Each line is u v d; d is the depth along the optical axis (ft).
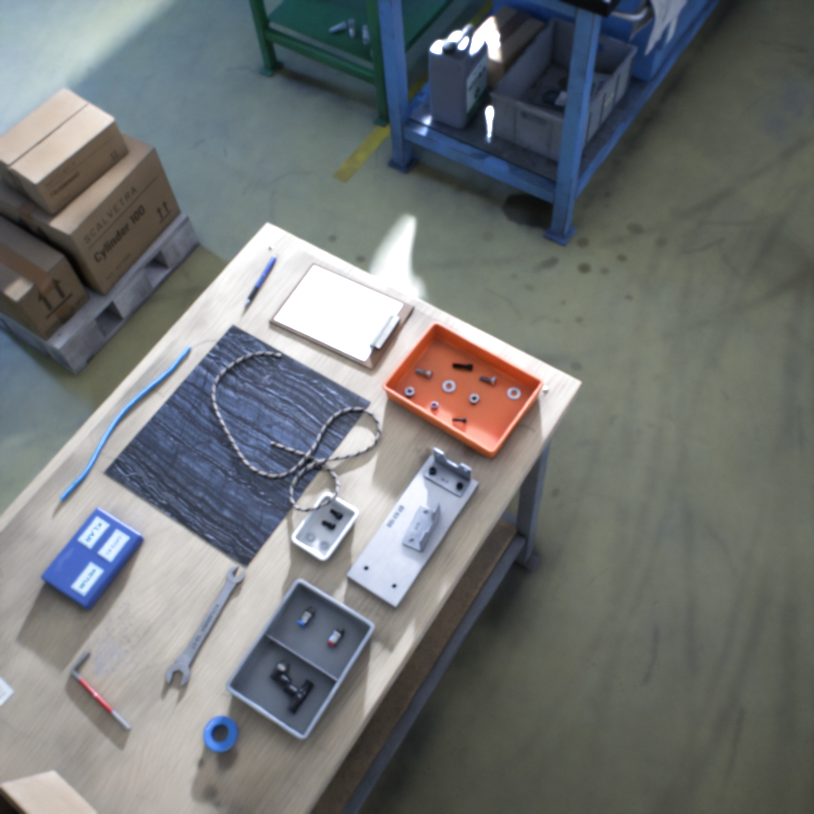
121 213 8.669
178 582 4.982
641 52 9.510
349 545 5.023
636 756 7.028
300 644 4.759
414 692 6.681
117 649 4.821
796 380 8.554
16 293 8.241
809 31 10.866
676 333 8.898
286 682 4.619
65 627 4.899
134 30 11.700
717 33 10.954
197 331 5.806
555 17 9.805
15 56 11.602
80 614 4.929
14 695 4.736
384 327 5.677
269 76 11.086
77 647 4.840
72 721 4.651
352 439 5.348
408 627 4.776
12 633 4.902
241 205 10.098
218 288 5.966
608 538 7.911
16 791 4.070
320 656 4.721
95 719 4.648
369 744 6.523
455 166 10.173
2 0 12.187
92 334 9.032
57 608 4.955
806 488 8.017
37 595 4.999
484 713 7.260
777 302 8.998
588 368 8.769
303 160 10.373
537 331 9.017
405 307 5.775
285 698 4.628
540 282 9.309
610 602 7.633
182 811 4.405
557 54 9.839
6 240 8.564
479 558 7.155
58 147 8.156
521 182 9.235
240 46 11.411
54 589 5.010
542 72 9.907
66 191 8.287
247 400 5.523
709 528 7.895
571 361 8.820
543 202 9.831
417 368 5.522
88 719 4.651
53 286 8.482
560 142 9.036
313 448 5.292
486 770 7.050
